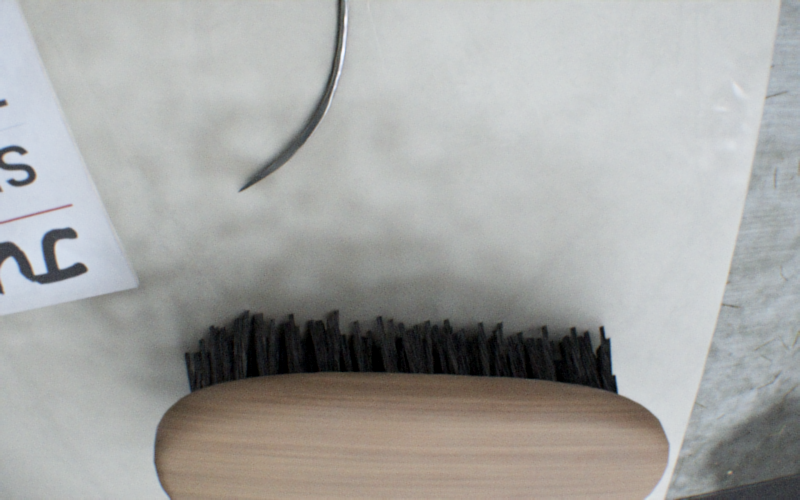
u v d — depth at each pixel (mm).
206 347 195
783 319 1497
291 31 148
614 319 201
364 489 171
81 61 147
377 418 161
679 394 222
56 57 146
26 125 151
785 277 1426
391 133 163
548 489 178
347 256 181
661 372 216
